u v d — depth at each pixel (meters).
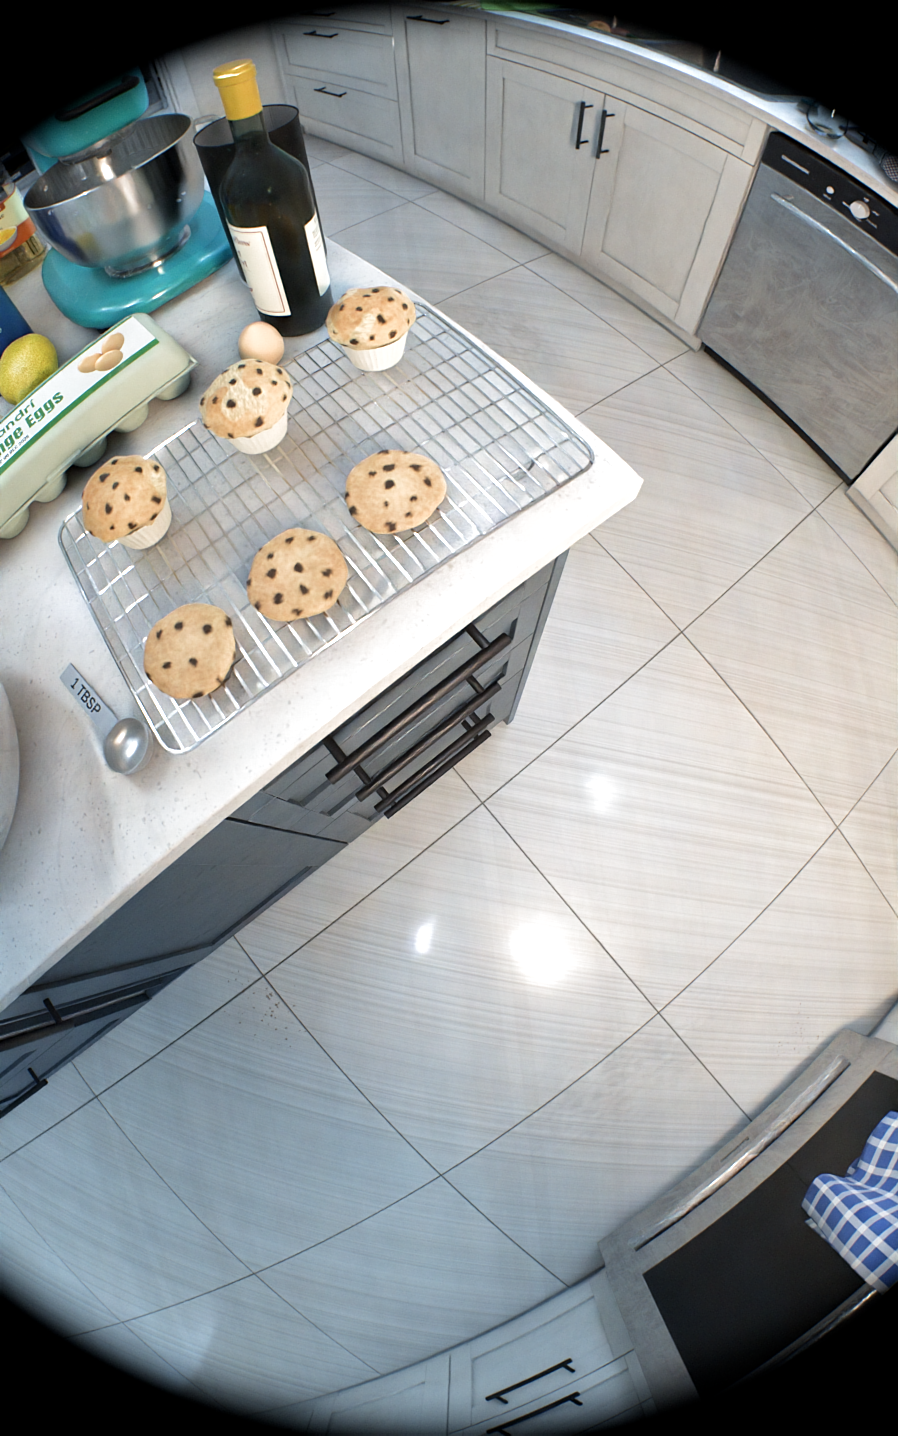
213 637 0.434
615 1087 1.199
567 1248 1.104
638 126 0.994
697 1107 1.176
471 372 0.511
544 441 0.493
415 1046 1.235
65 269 0.546
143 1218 1.126
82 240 0.423
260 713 0.449
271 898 1.133
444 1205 1.144
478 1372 0.833
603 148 1.135
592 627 1.419
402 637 0.458
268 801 0.617
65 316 0.546
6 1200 1.112
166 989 1.267
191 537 0.483
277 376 0.426
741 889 1.283
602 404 1.559
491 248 1.727
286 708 0.449
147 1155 1.170
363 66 1.351
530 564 0.471
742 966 1.245
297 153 0.400
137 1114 1.196
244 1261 1.102
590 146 1.157
